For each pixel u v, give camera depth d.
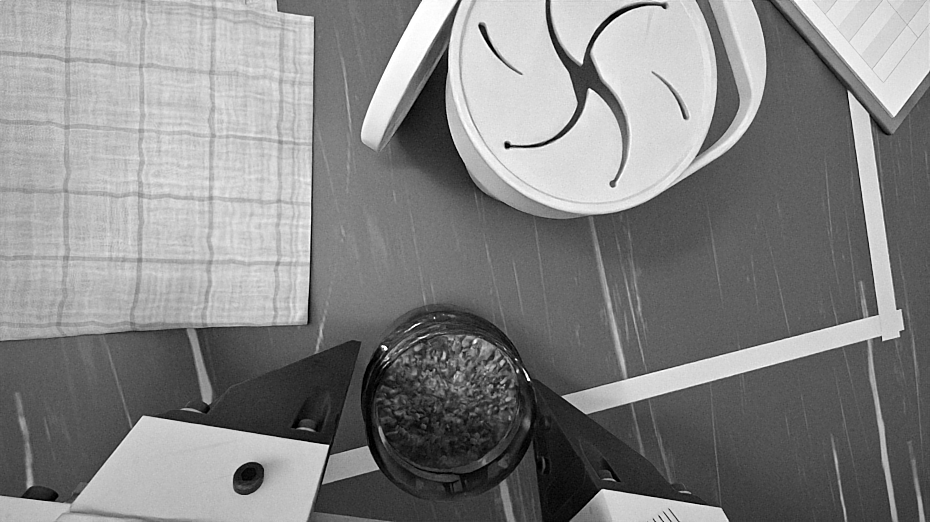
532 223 0.202
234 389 0.104
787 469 0.227
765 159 0.223
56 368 0.170
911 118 0.239
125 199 0.169
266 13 0.178
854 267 0.233
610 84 0.120
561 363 0.205
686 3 0.121
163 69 0.171
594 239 0.207
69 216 0.166
